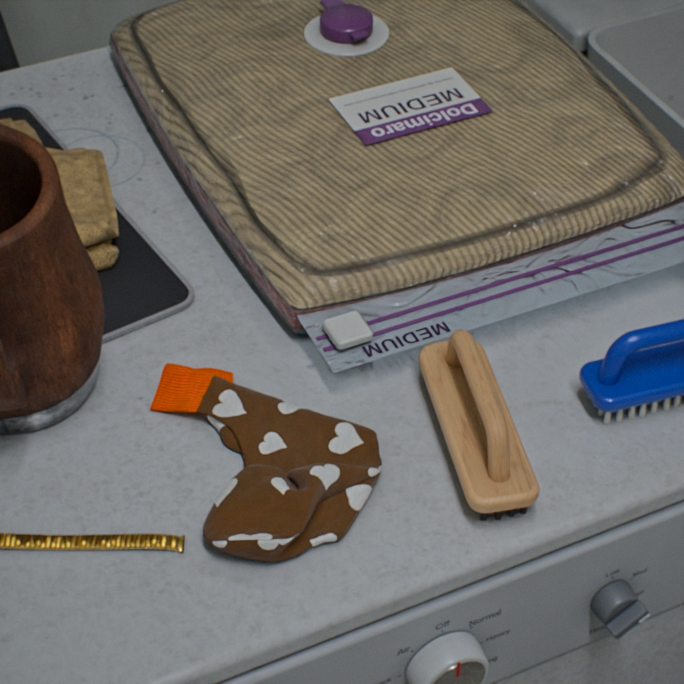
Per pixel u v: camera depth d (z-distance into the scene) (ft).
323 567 3.012
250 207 3.620
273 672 2.933
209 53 4.106
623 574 3.287
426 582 2.992
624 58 5.414
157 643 2.878
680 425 3.301
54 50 4.894
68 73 4.362
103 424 3.311
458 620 3.107
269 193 3.642
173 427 3.303
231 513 3.023
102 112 4.213
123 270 3.677
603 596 3.267
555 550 3.144
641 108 5.041
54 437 3.282
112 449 3.255
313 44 4.121
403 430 3.293
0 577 2.997
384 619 3.015
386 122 3.845
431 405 3.350
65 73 4.362
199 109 3.916
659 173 3.725
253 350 3.486
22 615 2.928
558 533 3.089
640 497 3.153
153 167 4.019
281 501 3.001
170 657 2.854
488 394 3.071
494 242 3.546
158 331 3.536
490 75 4.016
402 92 3.947
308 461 3.206
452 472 3.201
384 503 3.137
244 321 3.560
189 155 3.831
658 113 4.953
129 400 3.366
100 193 3.810
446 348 3.352
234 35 4.175
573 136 3.807
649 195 3.692
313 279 3.442
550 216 3.601
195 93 3.967
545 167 3.709
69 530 3.086
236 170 3.721
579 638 3.377
